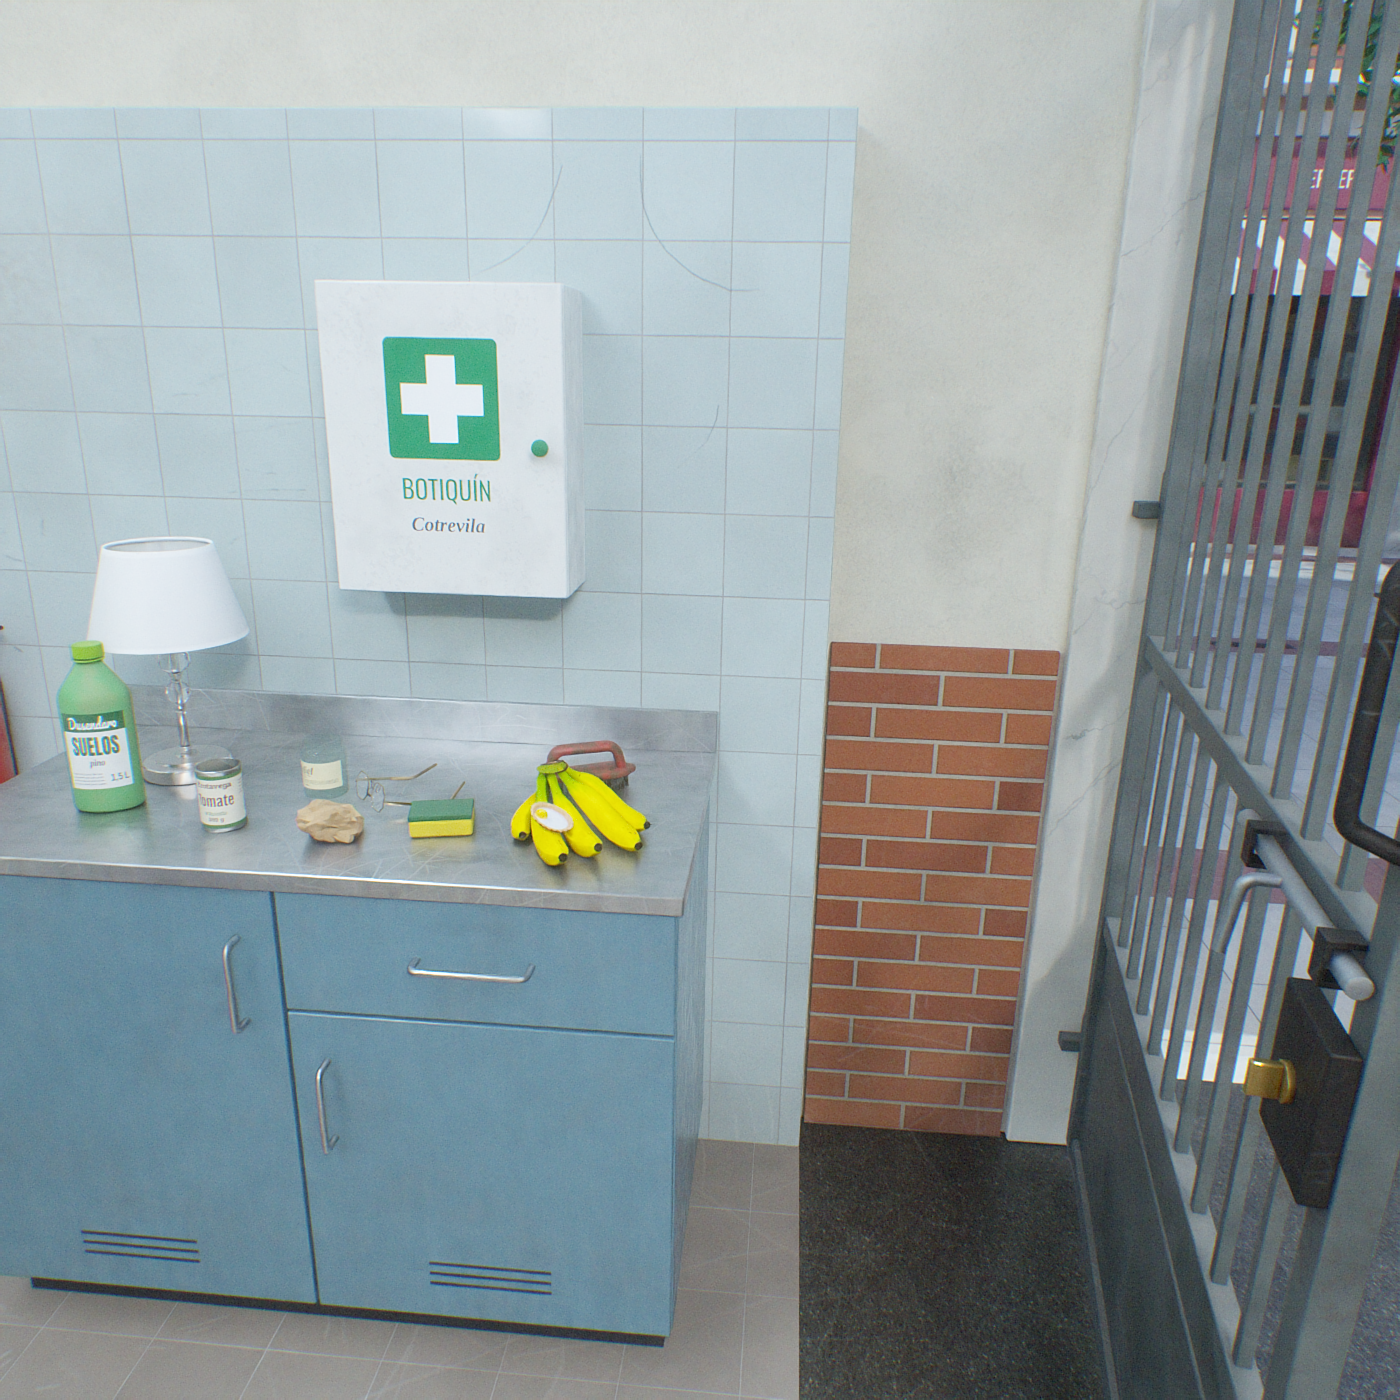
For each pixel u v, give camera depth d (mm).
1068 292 1831
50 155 1819
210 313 1874
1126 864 2021
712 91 1788
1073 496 1931
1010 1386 1756
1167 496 1818
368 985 1563
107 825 1654
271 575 2009
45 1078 1669
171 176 1812
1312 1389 941
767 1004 2189
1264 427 1354
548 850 1524
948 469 1936
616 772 1815
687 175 1739
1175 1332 1356
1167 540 1839
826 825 2147
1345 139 1157
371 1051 1598
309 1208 1701
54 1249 1775
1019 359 1870
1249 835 1089
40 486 1998
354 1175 1671
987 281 1837
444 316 1682
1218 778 1385
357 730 2072
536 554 1783
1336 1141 873
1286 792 1156
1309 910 940
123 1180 1717
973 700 2042
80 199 1836
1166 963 1589
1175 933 1573
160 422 1940
